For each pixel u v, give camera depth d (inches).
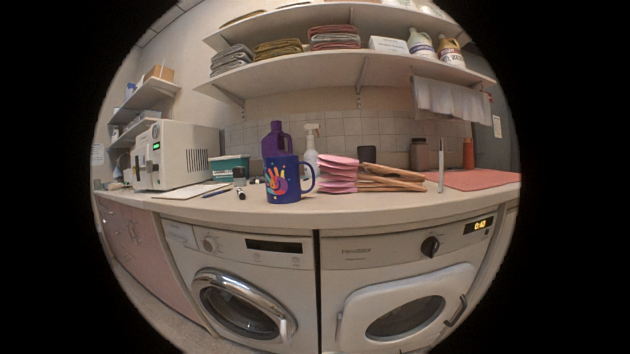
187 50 38.08
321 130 34.67
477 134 31.21
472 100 17.28
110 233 27.73
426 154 26.75
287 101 35.35
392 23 20.63
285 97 35.30
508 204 9.26
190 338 17.92
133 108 36.43
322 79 29.05
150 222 17.86
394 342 12.82
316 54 19.91
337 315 14.81
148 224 18.13
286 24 23.84
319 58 21.09
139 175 19.53
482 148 31.28
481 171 19.44
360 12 19.35
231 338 20.73
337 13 20.47
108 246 32.93
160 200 15.32
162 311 22.35
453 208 9.48
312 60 21.67
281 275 15.23
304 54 20.12
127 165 51.16
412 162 29.20
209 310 17.64
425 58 16.83
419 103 19.98
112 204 22.63
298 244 14.20
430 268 12.37
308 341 16.75
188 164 27.00
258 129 36.83
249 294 14.72
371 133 33.02
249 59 26.07
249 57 27.55
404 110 31.30
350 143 34.04
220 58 25.18
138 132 34.78
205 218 13.07
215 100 38.22
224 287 14.84
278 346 18.26
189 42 37.60
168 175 21.83
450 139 29.45
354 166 15.50
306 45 32.68
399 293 11.66
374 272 13.40
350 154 33.90
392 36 25.20
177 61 39.28
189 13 36.05
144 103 37.43
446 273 10.94
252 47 30.63
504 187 8.59
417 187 13.04
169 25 38.48
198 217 13.23
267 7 32.02
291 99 35.16
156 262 19.65
